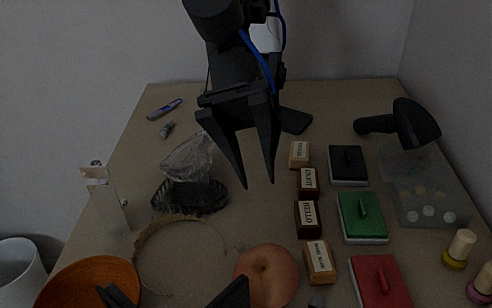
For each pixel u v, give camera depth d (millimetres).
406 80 879
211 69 440
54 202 1305
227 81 420
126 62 955
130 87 1001
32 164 1195
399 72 924
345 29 877
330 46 904
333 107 803
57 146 1143
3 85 1015
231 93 392
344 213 539
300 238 530
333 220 556
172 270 501
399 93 836
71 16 887
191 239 541
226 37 409
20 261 1432
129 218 579
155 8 866
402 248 511
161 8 865
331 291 466
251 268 418
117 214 529
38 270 1323
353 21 864
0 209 1342
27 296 1306
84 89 1011
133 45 926
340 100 824
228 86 393
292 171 647
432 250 506
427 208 543
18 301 1291
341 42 897
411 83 849
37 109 1060
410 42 853
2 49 948
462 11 628
